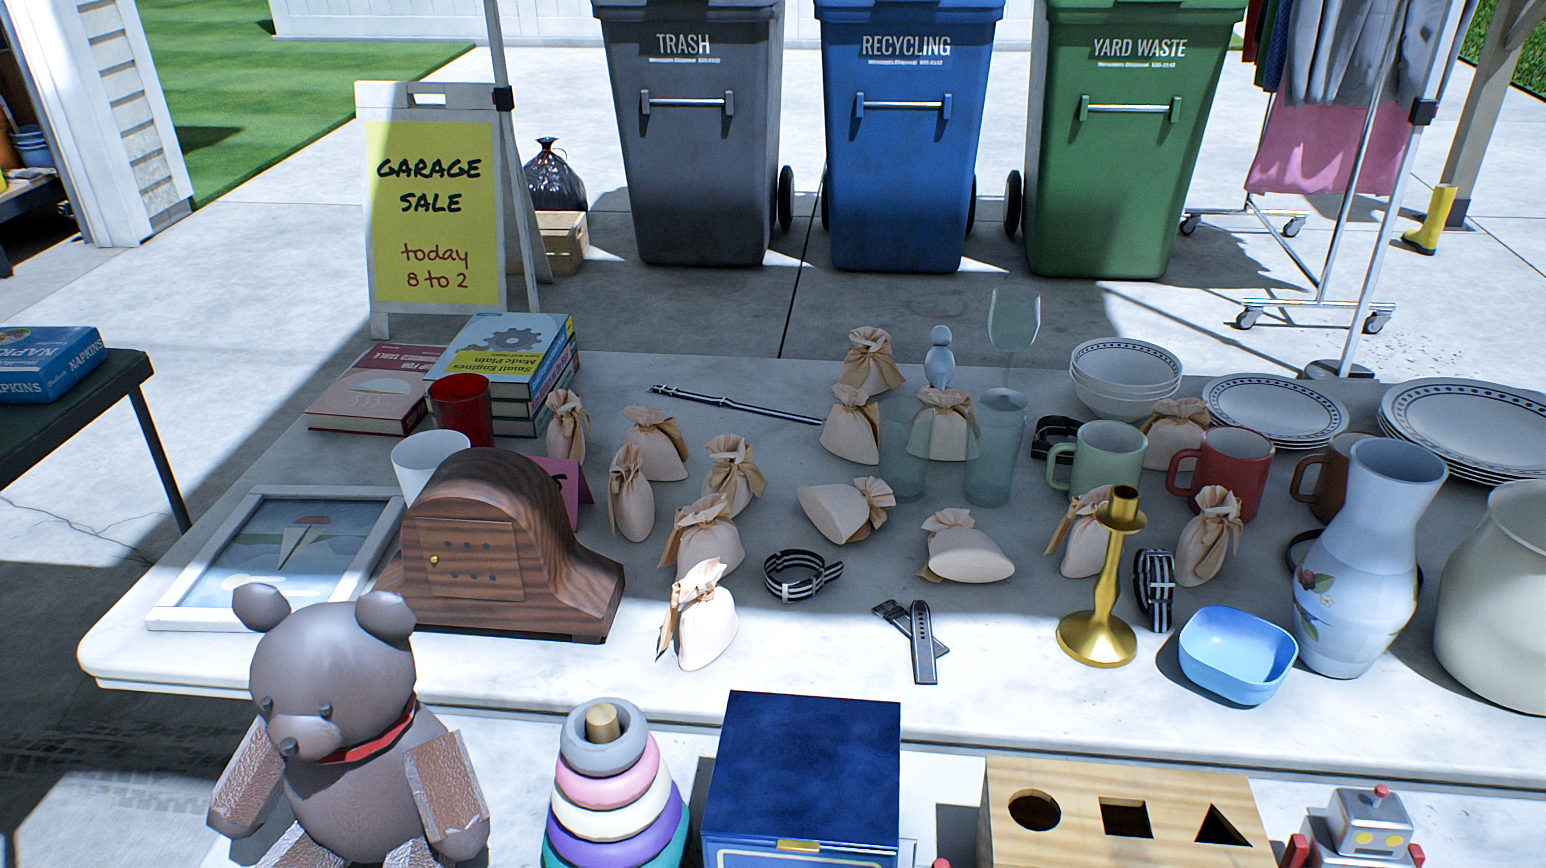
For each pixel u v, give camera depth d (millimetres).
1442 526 1264
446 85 3209
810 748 805
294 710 738
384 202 3316
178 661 1097
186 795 1866
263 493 1331
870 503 1285
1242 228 4177
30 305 3711
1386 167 3269
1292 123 3225
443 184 3281
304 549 1242
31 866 1746
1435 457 957
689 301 3654
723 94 3495
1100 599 1061
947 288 3717
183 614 1134
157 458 1860
